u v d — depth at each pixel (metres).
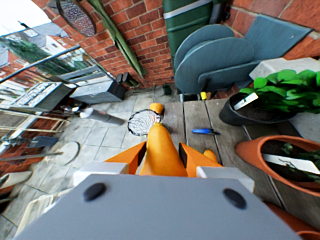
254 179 0.205
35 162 1.478
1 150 1.299
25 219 0.853
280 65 0.227
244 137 0.257
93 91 1.576
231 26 0.448
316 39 0.181
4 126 1.319
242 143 0.226
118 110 1.726
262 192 0.192
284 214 0.146
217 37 0.334
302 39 0.199
